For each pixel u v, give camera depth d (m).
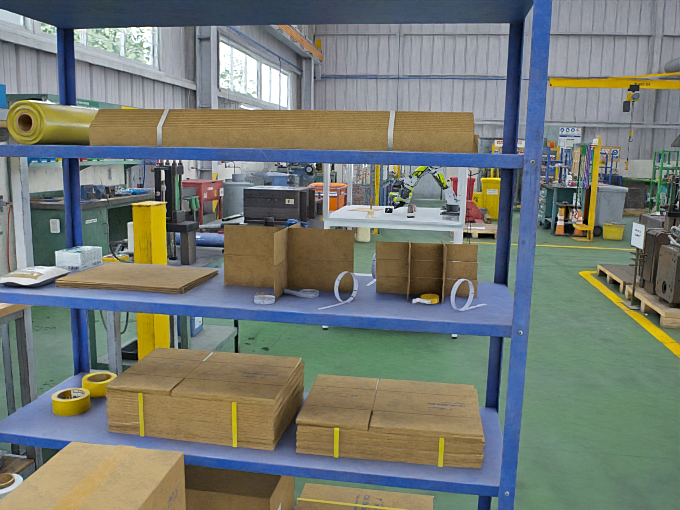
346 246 1.701
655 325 5.041
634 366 4.023
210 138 1.530
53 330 4.526
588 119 17.901
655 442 2.930
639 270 5.902
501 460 1.478
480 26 17.946
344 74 18.657
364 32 18.356
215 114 1.556
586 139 18.003
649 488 2.512
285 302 1.590
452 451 1.576
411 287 1.714
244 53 12.562
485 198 13.222
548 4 1.292
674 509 2.357
